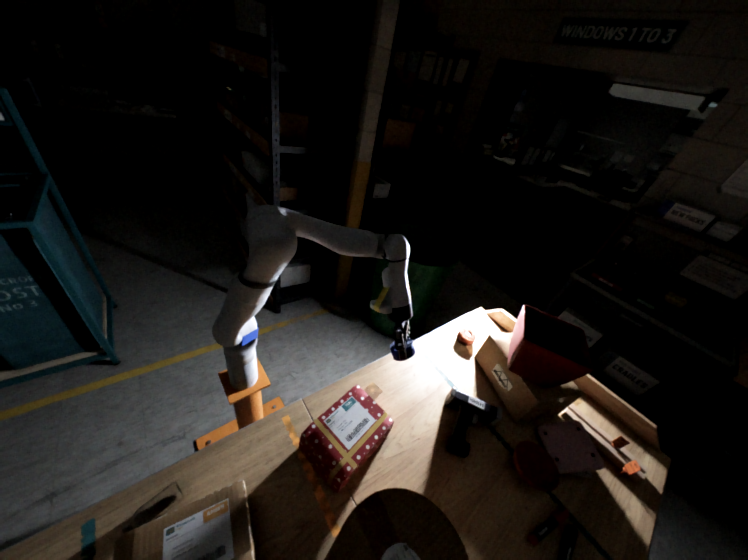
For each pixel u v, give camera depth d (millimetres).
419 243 2291
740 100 1574
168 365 1641
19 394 1366
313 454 626
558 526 679
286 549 547
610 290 1818
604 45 1955
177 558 451
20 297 1192
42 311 1267
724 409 1443
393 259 701
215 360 1730
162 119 3060
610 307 1813
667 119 7026
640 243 2046
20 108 4164
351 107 1538
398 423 800
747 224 1651
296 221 576
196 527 484
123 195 3053
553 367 768
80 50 4177
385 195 2226
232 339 754
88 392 1437
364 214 2496
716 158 1686
